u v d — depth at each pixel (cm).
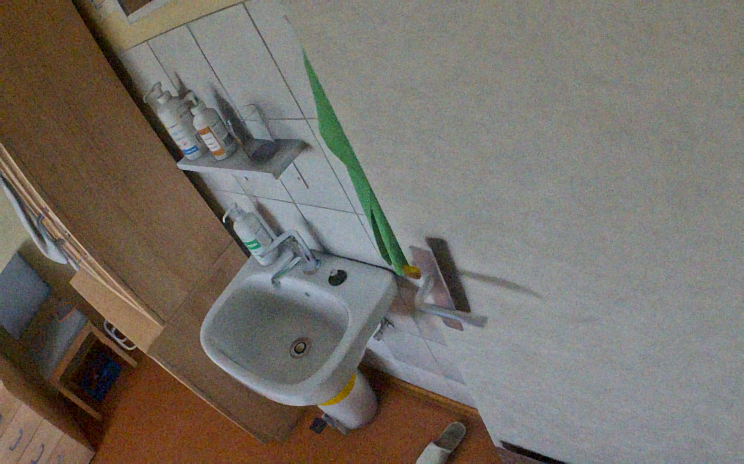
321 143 90.0
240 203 134.0
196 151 105.8
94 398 239.0
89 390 252.0
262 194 121.2
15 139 89.1
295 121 88.9
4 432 166.9
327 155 92.0
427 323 126.5
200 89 98.2
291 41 72.3
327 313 126.0
